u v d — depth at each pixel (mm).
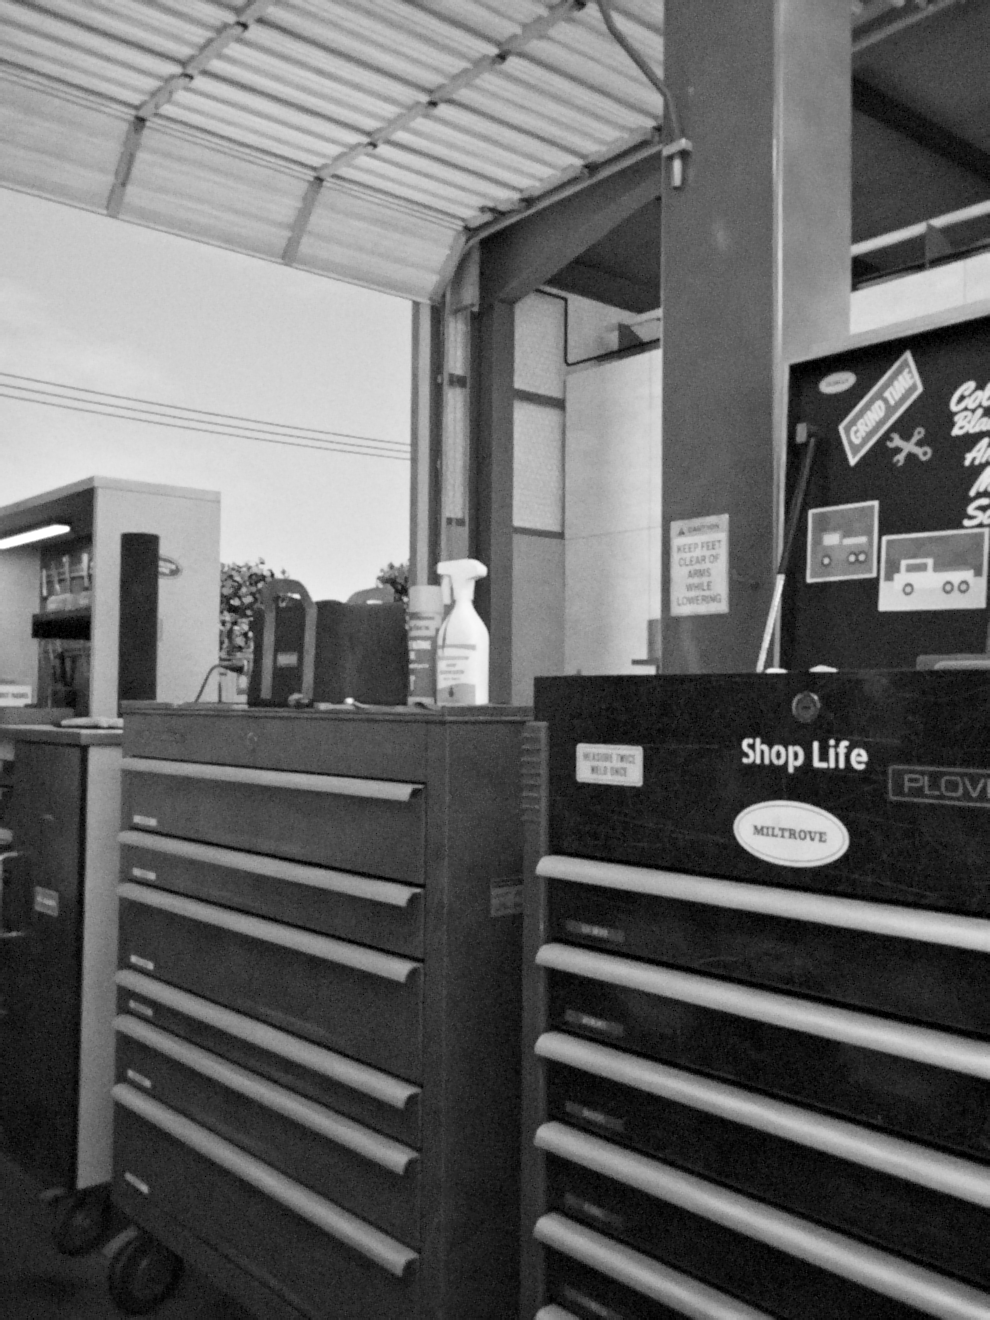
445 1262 1586
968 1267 1016
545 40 6236
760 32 2088
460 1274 1602
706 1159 1228
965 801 1028
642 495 8947
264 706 2426
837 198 2160
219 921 2012
